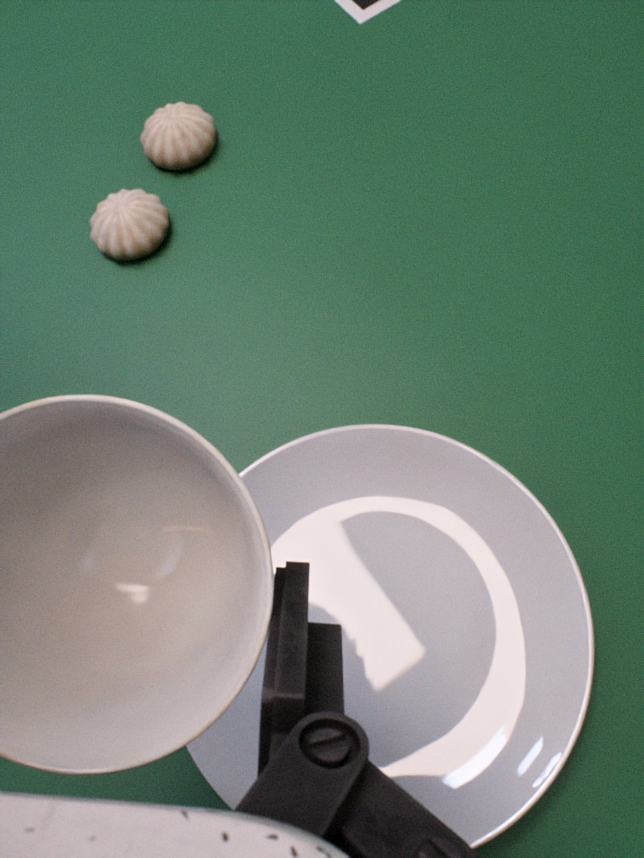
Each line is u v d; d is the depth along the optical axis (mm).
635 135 421
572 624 310
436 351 382
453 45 457
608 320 380
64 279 420
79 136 458
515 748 300
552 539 321
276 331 395
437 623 327
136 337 402
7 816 71
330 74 458
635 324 378
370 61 459
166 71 471
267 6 485
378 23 470
